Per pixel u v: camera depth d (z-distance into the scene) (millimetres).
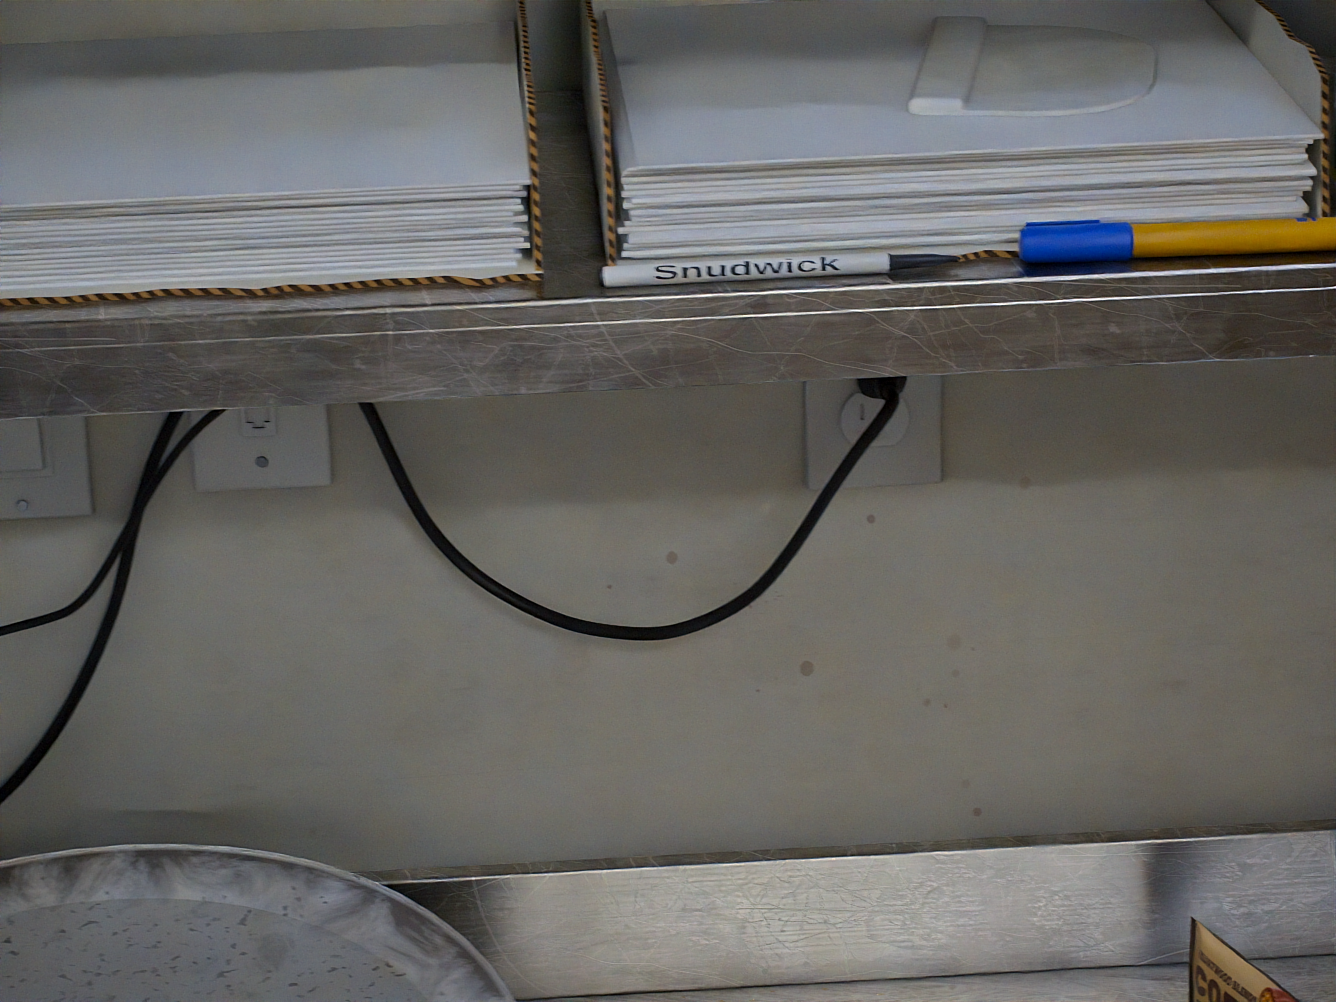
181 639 1759
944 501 1756
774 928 1793
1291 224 1374
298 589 1753
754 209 1381
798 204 1381
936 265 1374
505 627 1768
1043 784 1820
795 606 1773
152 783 1789
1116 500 1761
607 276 1362
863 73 1484
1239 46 1507
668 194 1378
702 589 1766
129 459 1721
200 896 1648
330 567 1749
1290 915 1808
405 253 1382
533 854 1818
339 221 1372
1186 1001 1780
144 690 1769
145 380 1358
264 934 1617
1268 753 1821
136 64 1550
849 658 1786
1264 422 1750
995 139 1385
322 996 1571
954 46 1493
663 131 1410
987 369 1377
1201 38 1522
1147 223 1393
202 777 1789
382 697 1778
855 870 1783
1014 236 1389
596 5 1610
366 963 1588
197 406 1363
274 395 1363
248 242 1374
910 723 1802
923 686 1794
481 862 1817
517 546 1751
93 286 1376
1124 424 1746
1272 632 1795
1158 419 1746
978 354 1374
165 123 1458
